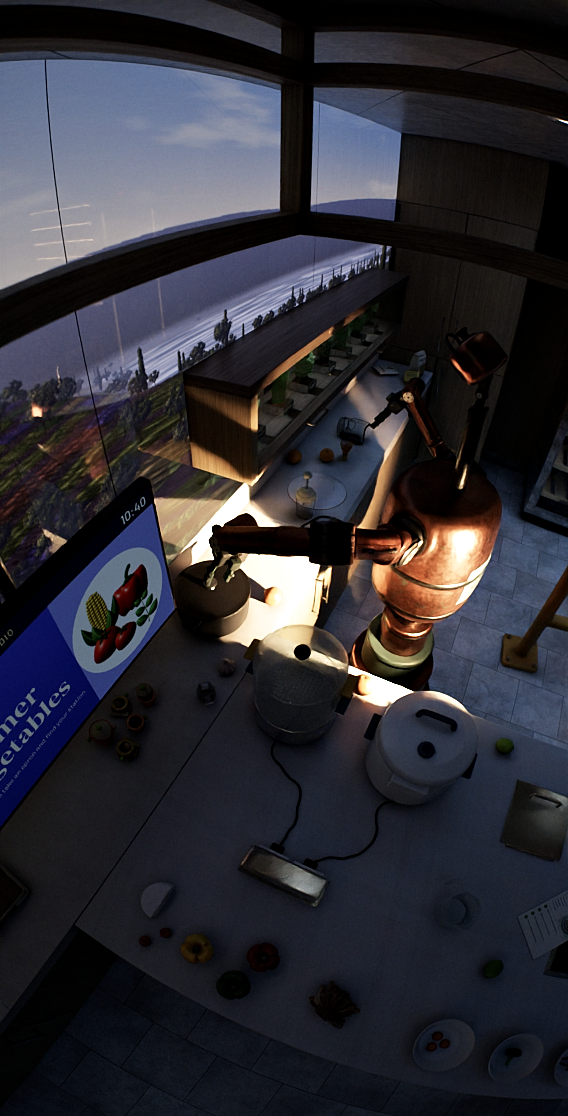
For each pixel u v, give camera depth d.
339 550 1.018
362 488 2.192
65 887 1.032
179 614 1.589
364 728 1.388
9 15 0.144
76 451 1.090
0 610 0.723
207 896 1.045
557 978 0.795
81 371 1.001
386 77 0.430
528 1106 0.839
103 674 1.044
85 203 0.781
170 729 1.387
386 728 1.139
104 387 1.090
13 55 0.408
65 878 1.050
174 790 1.253
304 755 1.332
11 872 1.041
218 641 1.613
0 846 1.090
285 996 0.855
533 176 1.913
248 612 1.699
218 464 1.528
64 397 0.988
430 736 1.104
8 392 0.844
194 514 1.735
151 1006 1.378
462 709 1.165
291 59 0.428
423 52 0.529
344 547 1.022
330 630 2.757
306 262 1.754
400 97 1.030
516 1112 0.830
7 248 0.687
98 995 1.389
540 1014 0.727
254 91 0.991
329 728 1.353
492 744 1.327
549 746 1.303
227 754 1.334
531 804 1.173
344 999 0.813
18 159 0.594
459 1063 0.638
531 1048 0.639
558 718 2.295
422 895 1.029
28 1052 0.930
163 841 1.148
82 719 1.020
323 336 1.596
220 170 1.073
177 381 1.344
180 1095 1.068
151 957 0.919
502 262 0.562
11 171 0.598
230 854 1.128
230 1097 1.075
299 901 1.037
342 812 1.209
